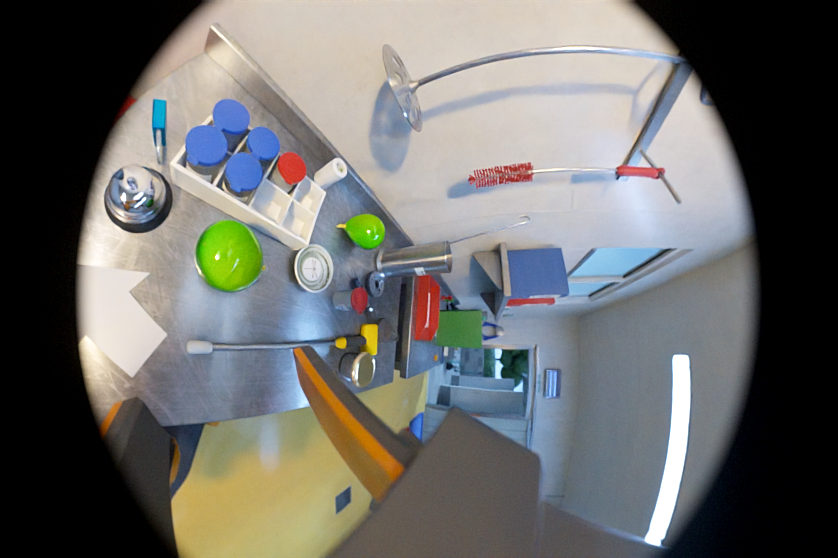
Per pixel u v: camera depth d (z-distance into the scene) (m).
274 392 0.225
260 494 0.511
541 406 2.375
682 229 0.249
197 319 0.126
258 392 0.198
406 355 0.703
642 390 0.830
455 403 4.073
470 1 0.080
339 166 0.306
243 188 0.135
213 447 0.391
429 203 0.556
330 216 0.366
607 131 0.182
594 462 1.231
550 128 0.240
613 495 0.696
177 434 0.221
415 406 2.833
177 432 0.223
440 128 0.305
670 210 0.231
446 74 0.151
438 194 0.511
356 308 0.352
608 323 1.557
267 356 0.224
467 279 1.236
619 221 0.396
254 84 0.124
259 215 0.181
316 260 0.325
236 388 0.166
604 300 1.348
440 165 0.405
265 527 0.430
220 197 0.129
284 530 0.521
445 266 0.470
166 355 0.083
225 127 0.093
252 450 0.578
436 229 0.699
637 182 0.238
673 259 0.425
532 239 0.660
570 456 1.833
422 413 2.948
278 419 0.791
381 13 0.101
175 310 0.099
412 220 0.654
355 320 0.447
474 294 1.603
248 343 0.196
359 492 1.301
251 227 0.201
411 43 0.148
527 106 0.216
